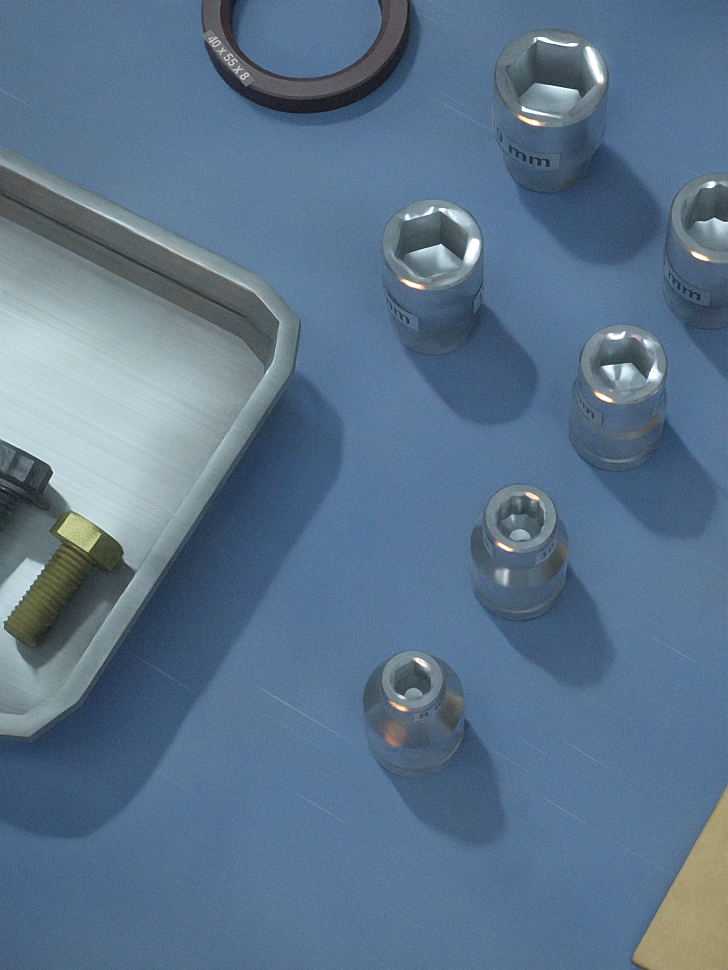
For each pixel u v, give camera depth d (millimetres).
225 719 599
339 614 610
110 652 576
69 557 598
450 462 626
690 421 630
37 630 595
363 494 622
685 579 614
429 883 583
